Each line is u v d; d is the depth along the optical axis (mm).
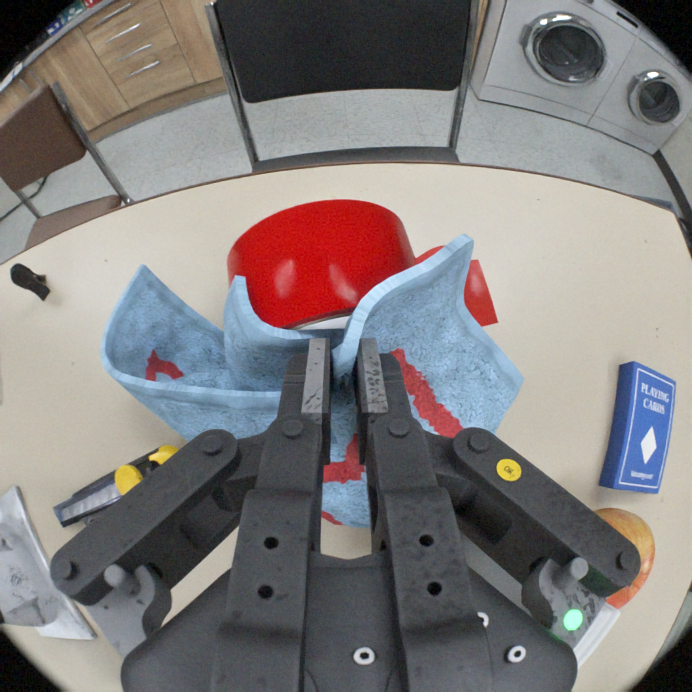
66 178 1233
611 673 117
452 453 72
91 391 204
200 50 894
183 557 60
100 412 201
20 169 394
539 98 1058
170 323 188
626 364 181
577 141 1126
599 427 184
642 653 114
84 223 239
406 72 387
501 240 213
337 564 51
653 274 205
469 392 147
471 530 72
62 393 205
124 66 815
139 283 160
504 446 70
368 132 1132
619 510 140
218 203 229
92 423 199
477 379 146
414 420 78
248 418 138
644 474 156
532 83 975
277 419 78
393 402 91
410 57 358
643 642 121
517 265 209
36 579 147
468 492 72
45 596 145
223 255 219
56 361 211
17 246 1170
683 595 126
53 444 196
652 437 161
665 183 1088
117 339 152
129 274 221
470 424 147
